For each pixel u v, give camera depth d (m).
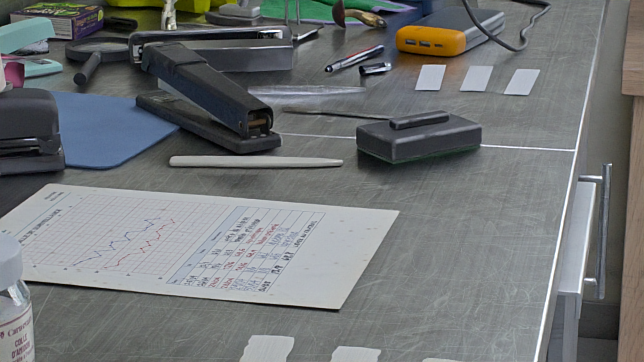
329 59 1.735
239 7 1.860
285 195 1.278
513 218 1.223
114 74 1.669
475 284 1.090
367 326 1.019
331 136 1.444
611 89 3.099
